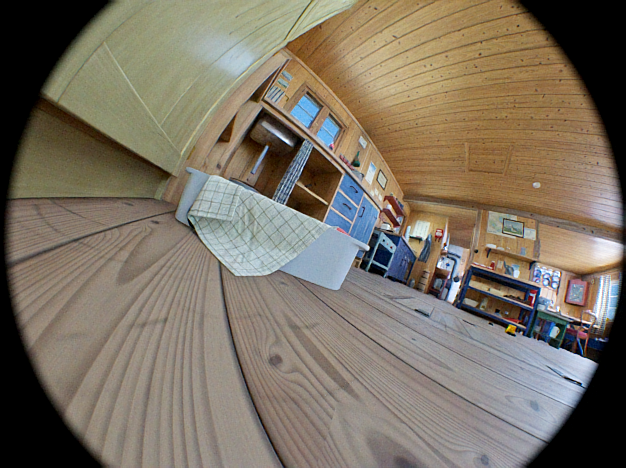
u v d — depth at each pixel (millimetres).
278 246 261
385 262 2449
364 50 857
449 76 684
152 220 160
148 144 132
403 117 1508
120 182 131
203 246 193
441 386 68
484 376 74
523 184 957
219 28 84
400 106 1368
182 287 87
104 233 62
